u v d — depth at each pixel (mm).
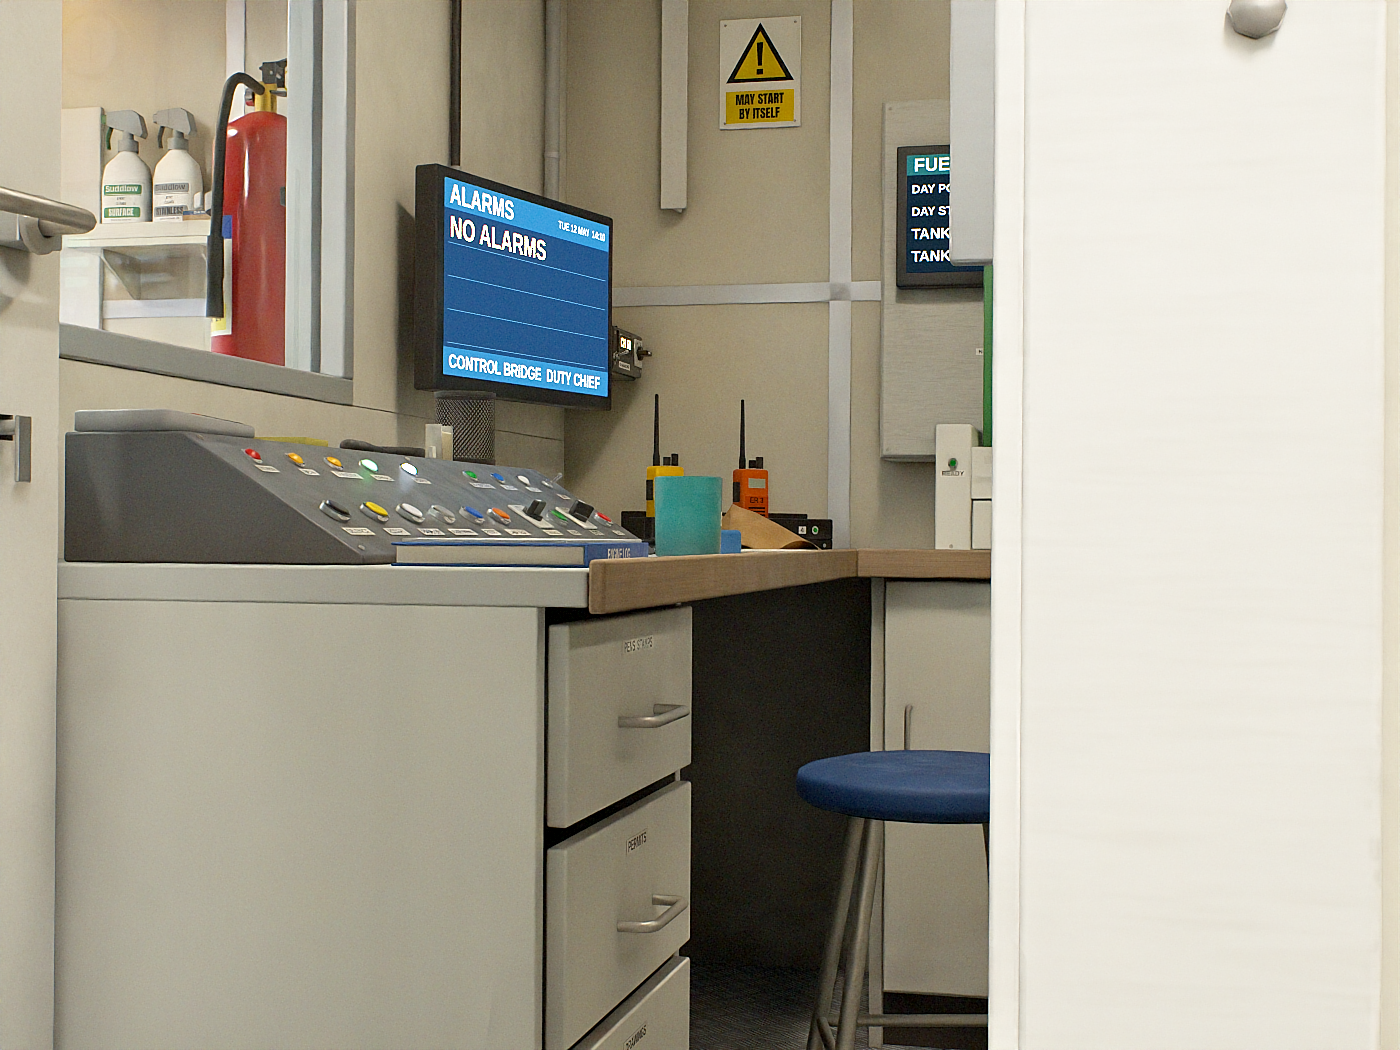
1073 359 285
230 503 1562
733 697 3291
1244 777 278
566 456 3398
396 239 2621
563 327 2860
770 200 3311
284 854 1484
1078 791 284
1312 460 276
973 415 3093
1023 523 287
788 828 3266
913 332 3117
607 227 2981
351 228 2460
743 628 3287
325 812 1475
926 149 3074
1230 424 279
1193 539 280
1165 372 282
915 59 3251
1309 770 276
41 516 1493
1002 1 288
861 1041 2789
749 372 3318
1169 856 281
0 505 1444
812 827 3256
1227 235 280
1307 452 277
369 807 1467
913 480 3248
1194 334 281
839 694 3246
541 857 1448
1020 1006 286
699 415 3339
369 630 1468
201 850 1501
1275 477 278
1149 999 282
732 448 3324
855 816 2152
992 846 287
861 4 3274
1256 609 278
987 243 339
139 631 1515
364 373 2514
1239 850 279
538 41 3238
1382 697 276
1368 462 275
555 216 2838
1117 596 283
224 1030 1495
